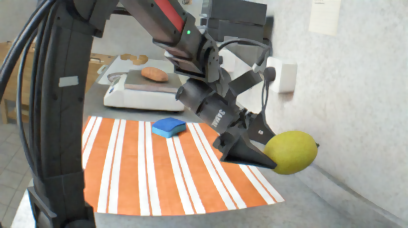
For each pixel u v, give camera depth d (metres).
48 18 0.130
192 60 0.361
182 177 0.443
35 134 0.105
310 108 0.573
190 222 0.310
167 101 0.801
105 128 0.534
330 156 0.491
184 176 0.449
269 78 0.626
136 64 1.631
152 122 0.684
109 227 0.218
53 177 0.113
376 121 0.415
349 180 0.434
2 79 0.068
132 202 0.304
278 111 0.690
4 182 0.489
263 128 0.440
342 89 0.498
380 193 0.369
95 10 0.173
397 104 0.387
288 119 0.643
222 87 0.455
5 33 1.342
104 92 0.802
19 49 0.087
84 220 0.128
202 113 0.383
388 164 0.373
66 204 0.117
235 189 0.448
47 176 0.110
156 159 0.482
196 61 0.372
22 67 0.149
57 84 0.142
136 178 0.380
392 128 0.384
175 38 0.322
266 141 0.434
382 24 0.442
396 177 0.354
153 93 0.777
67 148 0.140
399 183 0.346
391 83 0.405
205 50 0.394
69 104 0.152
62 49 0.150
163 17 0.293
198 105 0.384
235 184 0.468
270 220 0.366
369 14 0.471
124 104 0.709
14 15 1.430
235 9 0.702
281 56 0.717
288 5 0.725
